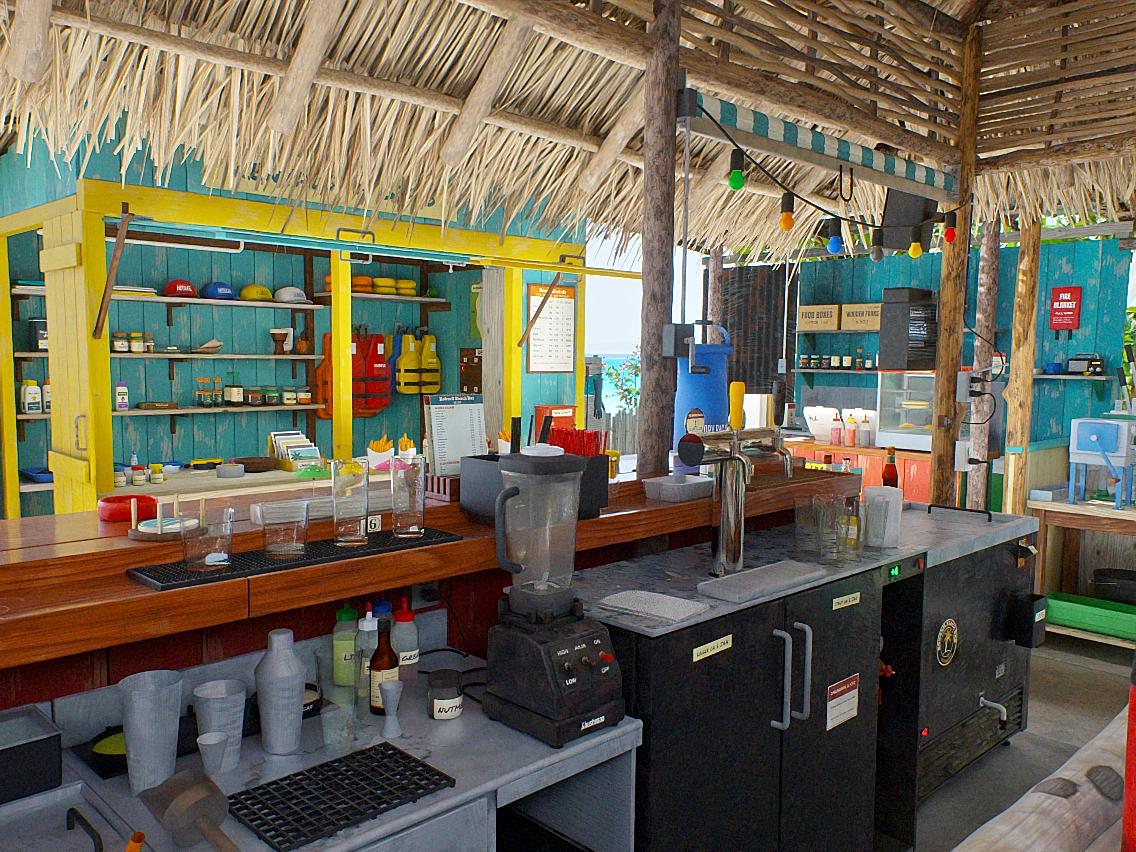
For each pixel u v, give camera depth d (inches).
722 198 162.80
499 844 79.63
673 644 71.62
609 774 71.63
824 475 106.45
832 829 91.58
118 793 57.85
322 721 68.88
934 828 115.65
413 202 133.91
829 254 301.28
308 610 77.31
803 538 105.59
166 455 205.71
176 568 58.16
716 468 85.28
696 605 75.43
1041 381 257.02
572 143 130.58
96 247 136.91
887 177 128.40
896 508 100.49
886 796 107.51
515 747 64.69
